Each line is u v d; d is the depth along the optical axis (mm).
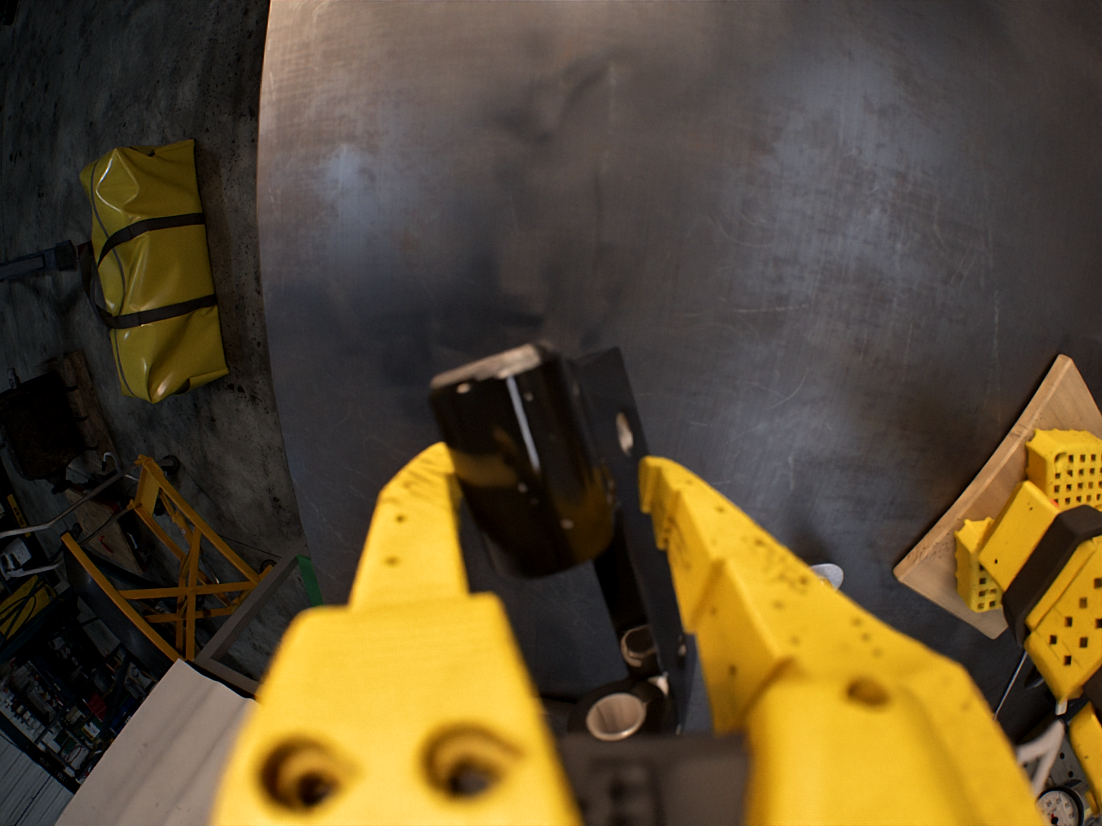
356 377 181
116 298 917
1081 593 71
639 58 116
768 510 177
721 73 114
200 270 1051
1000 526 119
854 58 100
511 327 162
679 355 157
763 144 121
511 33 117
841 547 179
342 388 184
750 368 154
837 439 159
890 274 130
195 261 1024
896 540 174
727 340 152
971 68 87
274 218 156
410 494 70
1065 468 116
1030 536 102
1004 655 198
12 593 2218
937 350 136
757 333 149
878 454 158
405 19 118
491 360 66
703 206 134
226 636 920
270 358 184
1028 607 90
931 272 126
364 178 145
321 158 144
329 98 133
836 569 171
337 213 152
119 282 900
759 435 164
